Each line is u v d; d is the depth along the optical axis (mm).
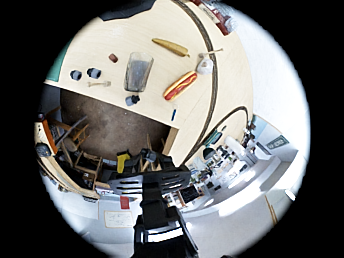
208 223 774
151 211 51
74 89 76
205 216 1232
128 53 110
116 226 504
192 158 607
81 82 83
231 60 194
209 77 237
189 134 400
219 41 125
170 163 139
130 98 177
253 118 785
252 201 488
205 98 297
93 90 124
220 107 365
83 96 562
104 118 967
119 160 1350
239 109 455
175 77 207
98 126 977
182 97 261
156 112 262
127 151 1483
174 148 426
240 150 493
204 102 308
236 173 3222
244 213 385
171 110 279
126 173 99
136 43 97
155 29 78
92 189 704
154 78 189
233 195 1144
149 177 93
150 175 92
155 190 82
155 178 96
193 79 202
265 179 619
